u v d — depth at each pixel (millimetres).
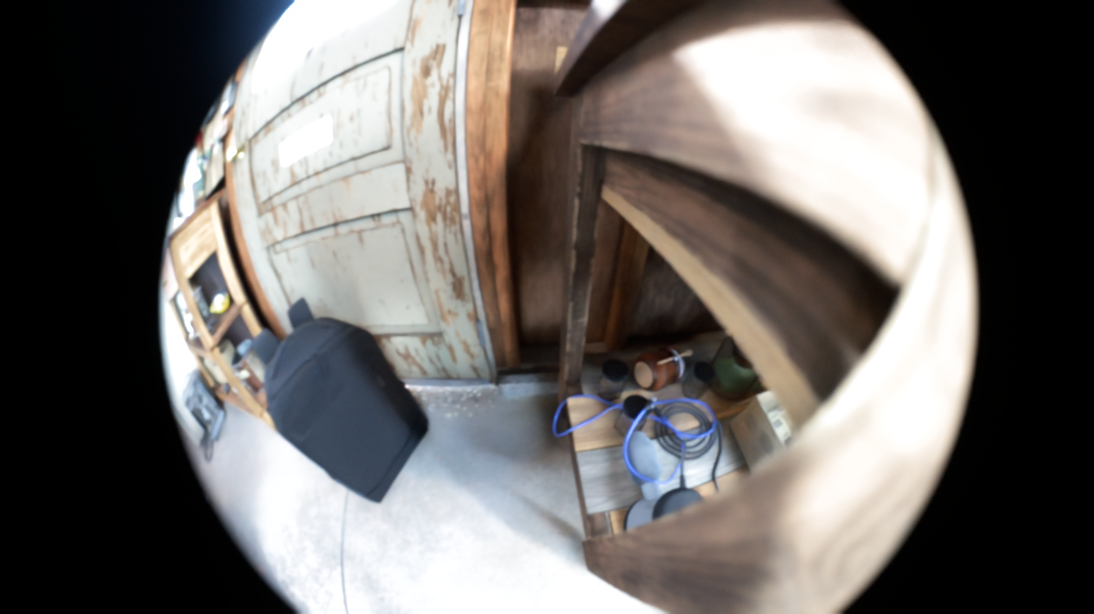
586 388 604
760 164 56
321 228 413
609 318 806
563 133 477
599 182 347
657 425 523
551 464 619
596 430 514
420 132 354
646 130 126
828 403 59
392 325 619
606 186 333
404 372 729
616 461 455
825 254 62
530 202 566
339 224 425
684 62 72
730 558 53
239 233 278
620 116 160
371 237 463
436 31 224
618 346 776
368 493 390
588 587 340
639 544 143
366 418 416
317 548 204
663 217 193
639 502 357
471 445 640
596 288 743
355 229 445
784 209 80
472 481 552
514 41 323
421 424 614
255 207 278
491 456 621
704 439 480
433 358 706
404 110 317
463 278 564
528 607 284
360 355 398
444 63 278
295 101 183
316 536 237
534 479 580
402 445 537
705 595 54
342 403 352
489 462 606
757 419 408
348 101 260
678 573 83
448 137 375
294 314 338
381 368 463
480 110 354
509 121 443
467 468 581
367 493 389
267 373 231
